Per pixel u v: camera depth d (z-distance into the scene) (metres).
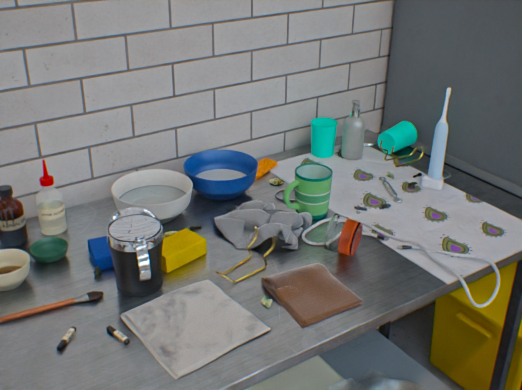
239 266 1.359
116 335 1.148
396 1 1.914
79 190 1.593
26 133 1.464
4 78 1.391
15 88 1.412
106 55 1.499
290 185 1.504
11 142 1.453
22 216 1.410
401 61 1.956
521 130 1.664
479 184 1.718
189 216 1.549
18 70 1.401
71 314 1.211
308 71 1.855
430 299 1.294
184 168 1.611
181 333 1.158
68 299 1.233
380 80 2.033
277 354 1.117
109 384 1.049
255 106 1.797
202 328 1.171
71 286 1.290
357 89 1.992
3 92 1.401
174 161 1.717
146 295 1.261
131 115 1.594
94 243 1.379
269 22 1.716
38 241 1.390
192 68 1.639
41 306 1.212
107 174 1.620
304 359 1.138
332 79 1.919
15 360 1.098
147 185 1.610
